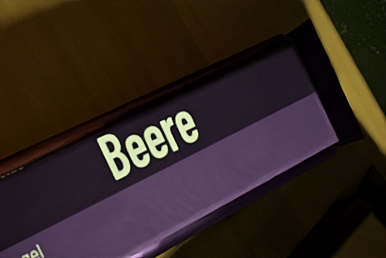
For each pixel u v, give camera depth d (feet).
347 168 0.629
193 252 0.562
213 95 0.536
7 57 0.527
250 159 0.541
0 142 0.516
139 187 0.503
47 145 0.489
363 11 3.821
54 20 0.544
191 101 0.528
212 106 0.535
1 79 0.523
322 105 0.573
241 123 0.542
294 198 0.604
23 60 0.531
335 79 0.607
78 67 0.547
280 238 0.594
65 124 0.536
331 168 0.623
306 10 0.636
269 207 0.594
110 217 0.492
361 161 0.636
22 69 0.530
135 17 0.571
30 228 0.470
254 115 0.547
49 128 0.531
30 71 0.532
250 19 0.612
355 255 0.565
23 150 0.485
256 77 0.553
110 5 0.564
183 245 0.559
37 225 0.472
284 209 0.599
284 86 0.562
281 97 0.559
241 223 0.582
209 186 0.524
